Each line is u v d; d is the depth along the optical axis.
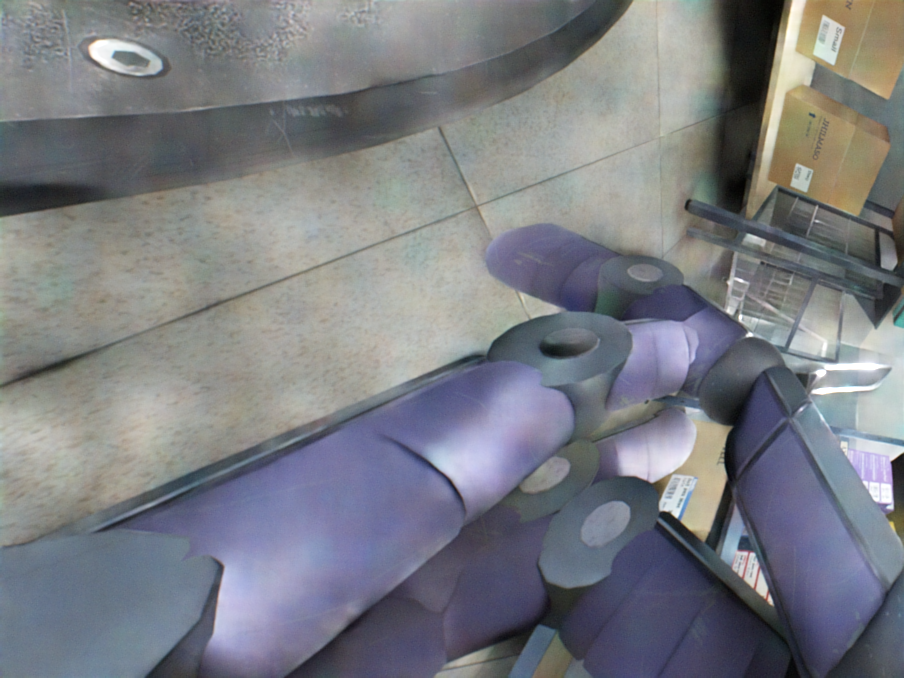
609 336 0.058
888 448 1.942
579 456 0.072
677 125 0.733
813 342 2.331
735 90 1.008
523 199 0.415
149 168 0.068
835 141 0.949
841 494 0.053
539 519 0.061
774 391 0.065
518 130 0.378
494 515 0.058
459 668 0.628
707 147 0.946
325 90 0.086
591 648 0.055
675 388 0.067
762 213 1.303
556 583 0.055
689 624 0.059
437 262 0.341
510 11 0.122
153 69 0.064
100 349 0.185
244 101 0.075
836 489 0.053
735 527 1.005
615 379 0.056
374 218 0.280
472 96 0.121
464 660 0.634
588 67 0.443
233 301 0.223
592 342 0.055
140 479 0.211
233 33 0.071
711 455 1.145
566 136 0.447
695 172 0.922
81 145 0.061
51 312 0.169
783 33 0.677
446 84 0.111
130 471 0.207
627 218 0.663
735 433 0.061
